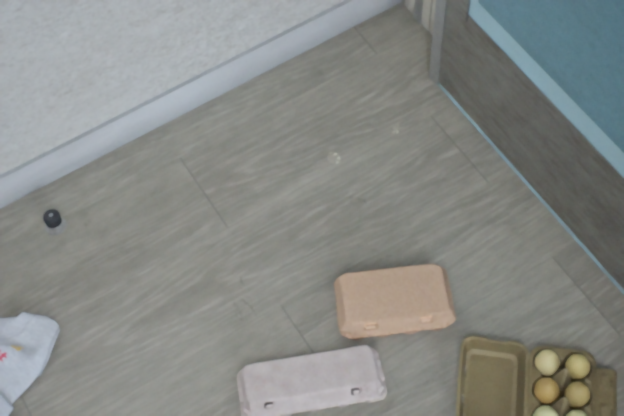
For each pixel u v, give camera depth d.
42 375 1.799
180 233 1.935
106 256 1.915
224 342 1.818
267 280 1.878
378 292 1.778
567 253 1.884
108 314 1.854
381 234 1.918
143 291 1.875
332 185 1.977
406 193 1.962
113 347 1.821
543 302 1.835
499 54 1.788
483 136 2.022
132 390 1.778
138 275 1.892
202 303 1.859
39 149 1.928
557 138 1.754
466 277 1.866
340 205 1.953
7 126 1.835
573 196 1.803
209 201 1.968
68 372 1.800
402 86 2.092
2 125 1.827
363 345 1.737
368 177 1.983
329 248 1.907
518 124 1.851
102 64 1.853
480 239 1.905
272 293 1.864
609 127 1.596
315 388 1.693
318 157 2.011
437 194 1.958
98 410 1.762
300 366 1.717
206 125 2.060
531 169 1.892
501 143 1.947
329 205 1.954
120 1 1.762
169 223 1.947
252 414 1.697
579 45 1.559
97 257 1.915
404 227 1.924
